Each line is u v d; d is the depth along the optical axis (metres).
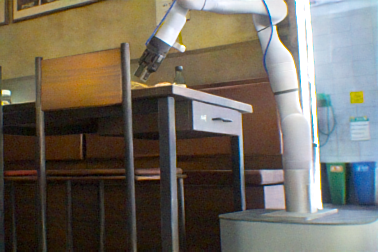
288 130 1.714
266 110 2.432
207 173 2.216
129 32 3.037
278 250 1.523
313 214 1.613
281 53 1.768
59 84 1.747
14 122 2.011
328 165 6.239
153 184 2.370
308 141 1.699
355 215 1.666
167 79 2.857
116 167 2.931
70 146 3.091
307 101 2.507
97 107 1.781
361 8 6.516
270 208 2.135
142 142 2.805
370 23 6.440
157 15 2.935
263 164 2.453
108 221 2.517
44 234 1.746
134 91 1.646
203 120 1.740
